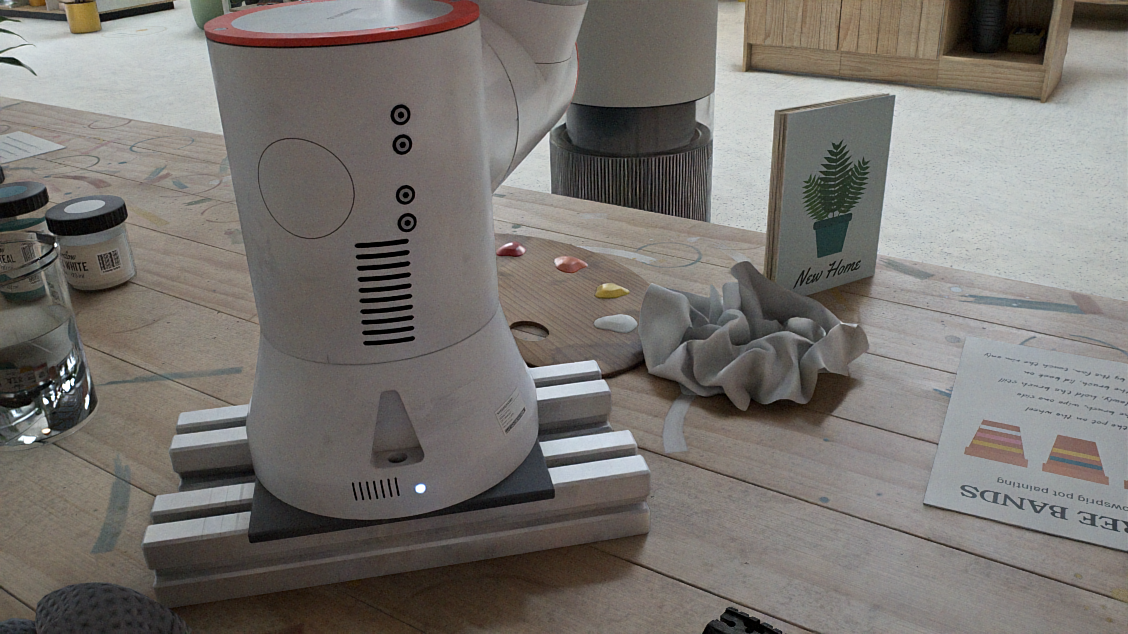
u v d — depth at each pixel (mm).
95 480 543
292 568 450
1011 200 3128
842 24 4635
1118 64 5009
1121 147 3642
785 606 439
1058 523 482
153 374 656
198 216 948
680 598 446
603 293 738
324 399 420
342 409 419
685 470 538
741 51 5513
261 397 445
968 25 4800
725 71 5031
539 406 533
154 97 4912
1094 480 514
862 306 720
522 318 709
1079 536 472
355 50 357
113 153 1170
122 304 763
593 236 866
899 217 3011
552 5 488
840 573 457
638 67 1227
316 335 411
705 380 605
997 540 474
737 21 6470
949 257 2712
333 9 418
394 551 458
